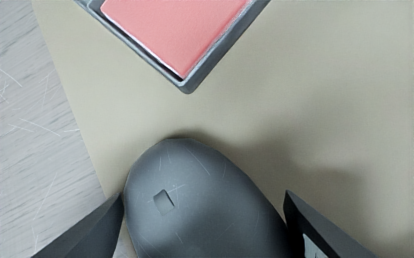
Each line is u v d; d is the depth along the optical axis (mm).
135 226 89
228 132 121
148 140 127
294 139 116
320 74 118
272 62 122
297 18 123
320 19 121
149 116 129
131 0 123
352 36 117
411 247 102
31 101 147
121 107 132
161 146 100
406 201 105
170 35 117
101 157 130
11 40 155
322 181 111
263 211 90
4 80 152
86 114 135
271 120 118
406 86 111
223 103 123
